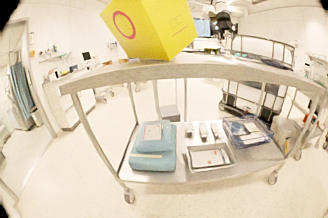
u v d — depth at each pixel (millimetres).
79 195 707
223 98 1747
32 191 494
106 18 257
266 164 595
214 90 2615
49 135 1451
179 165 706
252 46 1044
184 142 878
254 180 776
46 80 1131
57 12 814
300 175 598
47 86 1073
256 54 1032
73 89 285
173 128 888
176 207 706
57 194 633
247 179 805
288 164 776
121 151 1213
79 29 1637
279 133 820
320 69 802
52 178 769
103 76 270
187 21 267
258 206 566
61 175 841
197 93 2482
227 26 394
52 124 1324
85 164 1027
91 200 696
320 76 408
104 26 2608
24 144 1135
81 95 1698
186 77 274
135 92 2788
